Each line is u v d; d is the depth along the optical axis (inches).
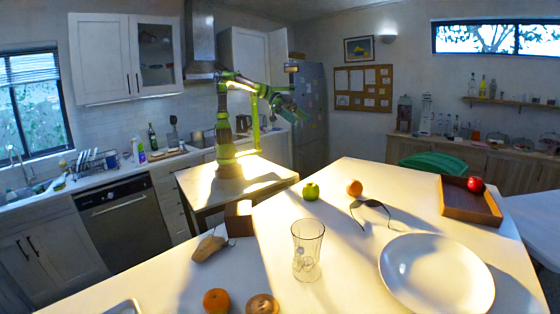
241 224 23.32
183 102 79.73
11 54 30.50
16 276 25.89
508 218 19.83
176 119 72.05
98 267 43.43
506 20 49.86
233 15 88.09
